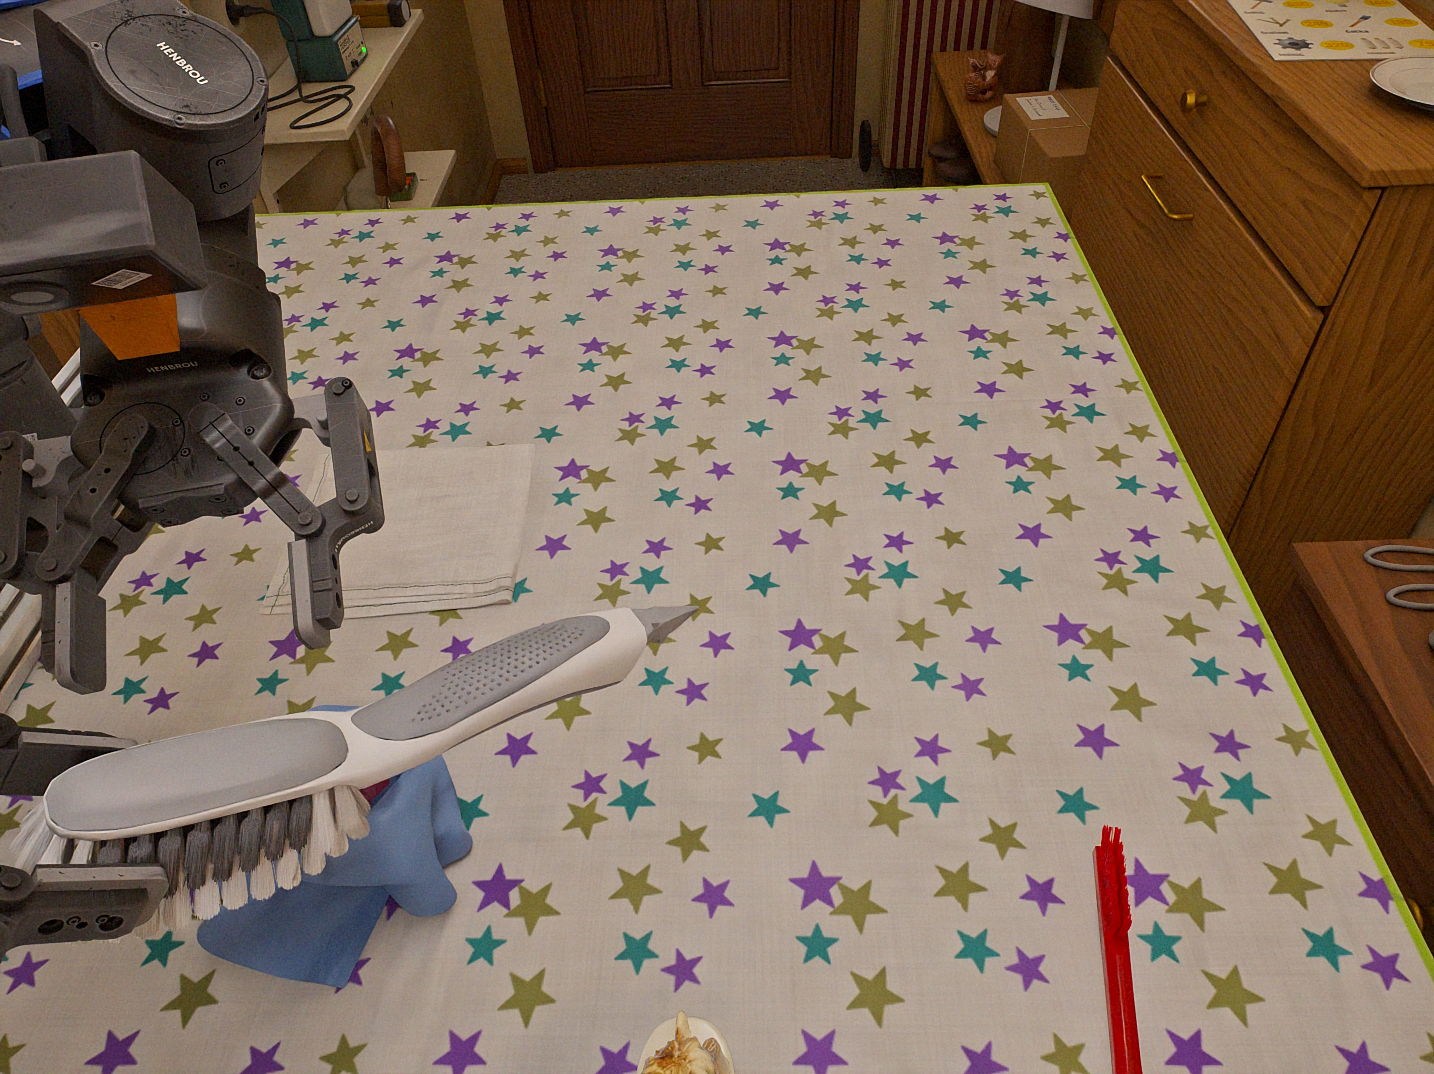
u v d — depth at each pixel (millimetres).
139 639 669
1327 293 989
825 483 745
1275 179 1066
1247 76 1116
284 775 338
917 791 558
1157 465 741
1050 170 1821
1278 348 1069
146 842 315
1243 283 1138
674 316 920
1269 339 1087
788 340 882
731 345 881
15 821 574
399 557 706
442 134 2611
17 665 641
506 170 3208
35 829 315
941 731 585
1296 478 1162
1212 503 1236
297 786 339
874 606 657
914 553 689
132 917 304
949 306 908
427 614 672
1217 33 1157
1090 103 1962
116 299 344
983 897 513
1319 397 1079
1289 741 569
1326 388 1071
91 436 383
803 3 2875
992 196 1055
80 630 358
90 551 385
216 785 326
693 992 486
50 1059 479
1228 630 628
